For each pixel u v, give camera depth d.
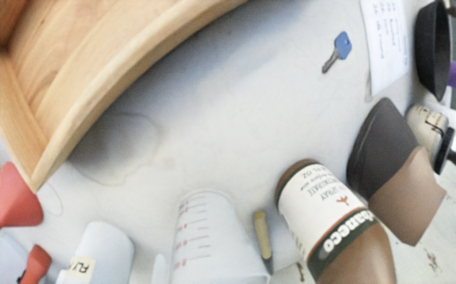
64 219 0.145
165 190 0.156
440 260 0.099
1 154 0.092
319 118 0.162
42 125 0.098
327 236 0.099
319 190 0.129
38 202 0.127
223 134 0.148
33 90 0.085
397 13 0.133
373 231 0.081
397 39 0.146
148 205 0.159
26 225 0.107
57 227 0.147
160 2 0.095
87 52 0.093
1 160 0.094
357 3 0.125
